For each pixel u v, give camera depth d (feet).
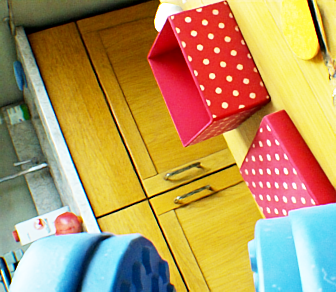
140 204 5.341
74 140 5.425
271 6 1.982
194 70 2.131
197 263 5.253
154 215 5.418
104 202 5.256
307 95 1.951
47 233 5.923
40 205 6.883
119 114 5.661
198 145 5.775
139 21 6.191
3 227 6.702
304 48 1.815
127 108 5.711
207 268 5.276
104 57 5.875
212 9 2.239
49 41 5.782
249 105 2.156
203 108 2.580
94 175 5.337
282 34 1.982
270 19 2.017
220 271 5.296
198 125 2.547
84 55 5.824
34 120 6.806
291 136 2.060
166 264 0.203
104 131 5.546
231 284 5.271
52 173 6.811
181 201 5.461
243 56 2.214
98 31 6.007
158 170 5.553
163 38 2.398
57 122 5.394
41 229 5.914
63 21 6.046
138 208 5.320
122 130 5.600
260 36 2.122
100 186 5.309
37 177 7.016
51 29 5.844
